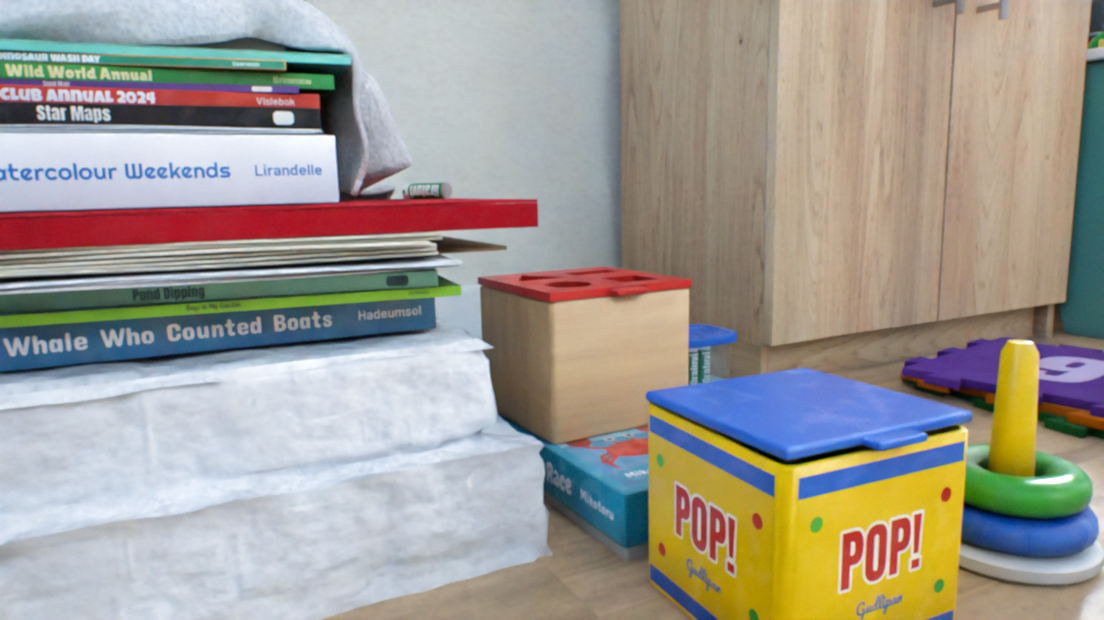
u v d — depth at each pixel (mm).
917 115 1059
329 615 497
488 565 550
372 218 501
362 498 499
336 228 492
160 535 448
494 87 1207
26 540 414
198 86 520
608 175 1325
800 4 936
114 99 497
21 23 504
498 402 746
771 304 981
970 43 1090
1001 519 526
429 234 514
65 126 472
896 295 1088
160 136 480
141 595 446
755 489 411
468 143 1199
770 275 978
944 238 1120
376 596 514
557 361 644
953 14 1066
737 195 1018
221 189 498
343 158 643
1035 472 563
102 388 452
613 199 1336
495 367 744
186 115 500
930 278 1117
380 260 537
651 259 1211
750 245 1004
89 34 525
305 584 487
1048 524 517
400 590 520
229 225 467
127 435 460
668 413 487
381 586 516
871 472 413
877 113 1022
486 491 544
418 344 544
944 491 440
